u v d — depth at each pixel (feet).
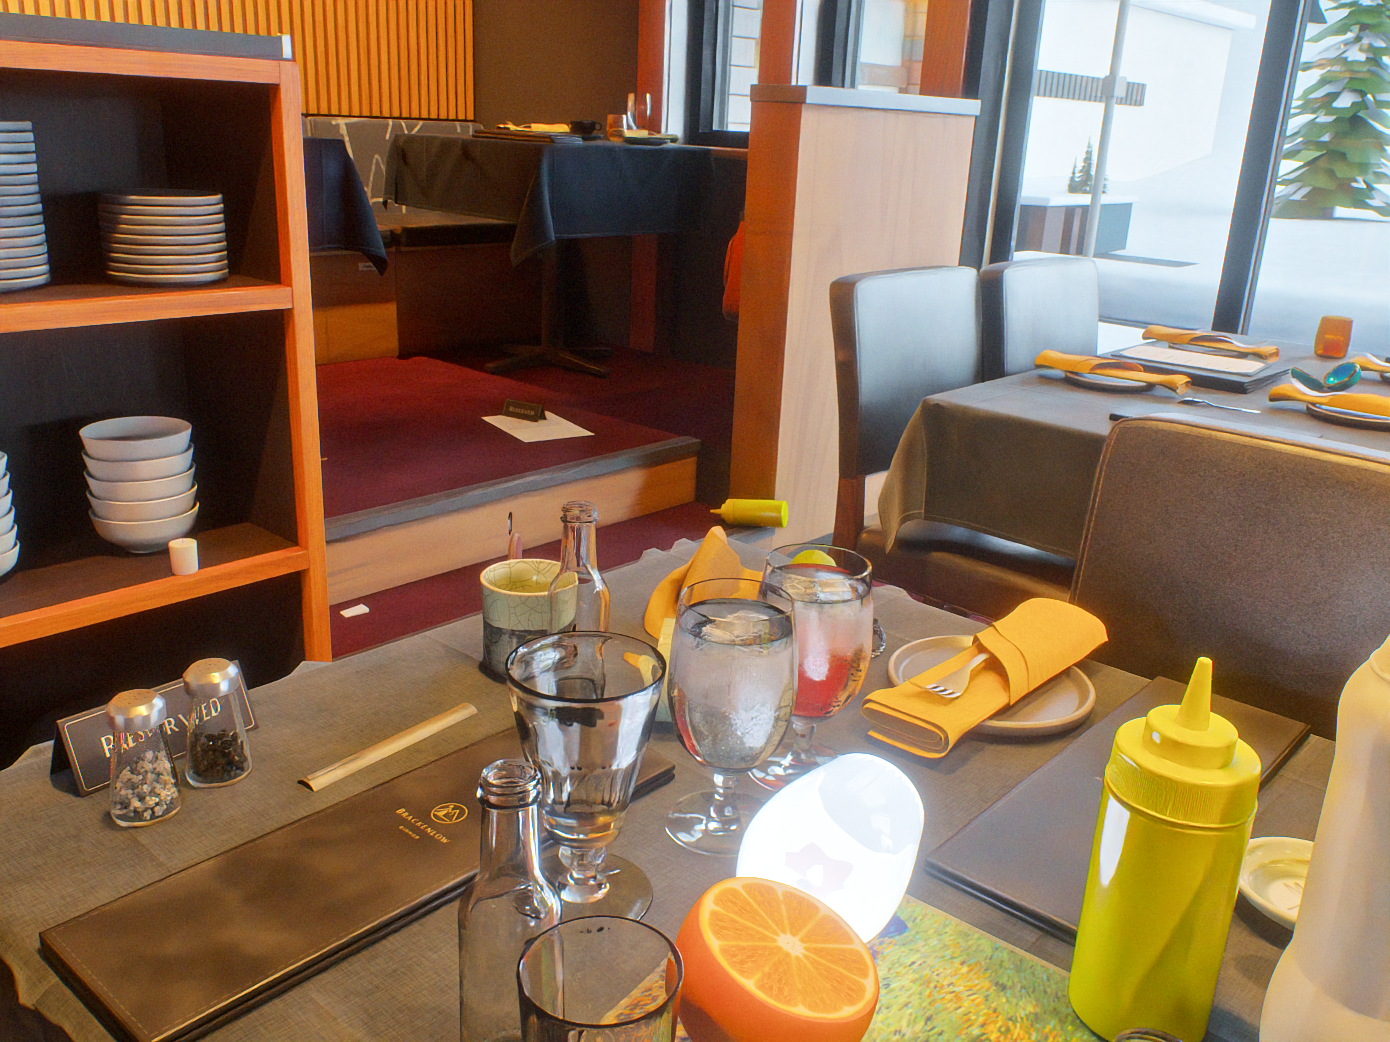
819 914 1.975
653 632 3.514
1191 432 3.820
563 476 9.688
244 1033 1.949
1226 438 3.749
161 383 6.613
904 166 10.654
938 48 11.430
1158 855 1.876
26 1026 2.104
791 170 9.598
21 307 4.897
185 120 6.107
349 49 14.464
